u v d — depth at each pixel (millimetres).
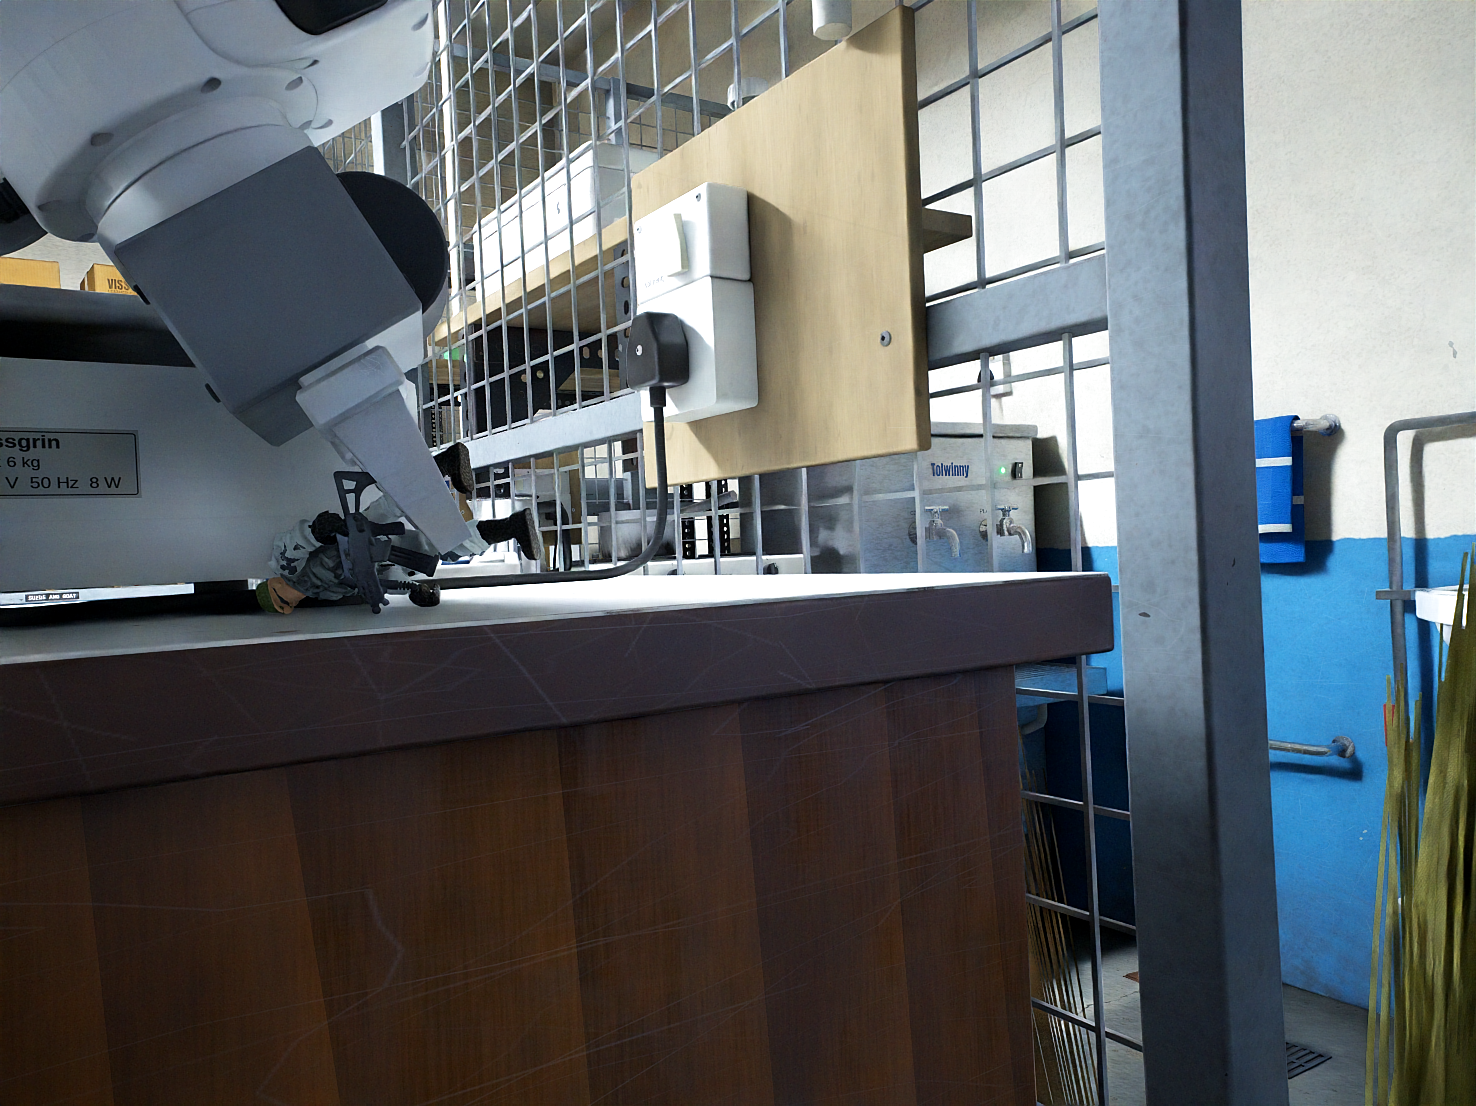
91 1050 258
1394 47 2043
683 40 4035
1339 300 2135
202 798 271
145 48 294
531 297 1056
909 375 555
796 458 636
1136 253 449
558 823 322
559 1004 321
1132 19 447
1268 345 2252
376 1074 293
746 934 358
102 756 234
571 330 1218
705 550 4053
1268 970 447
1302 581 2214
